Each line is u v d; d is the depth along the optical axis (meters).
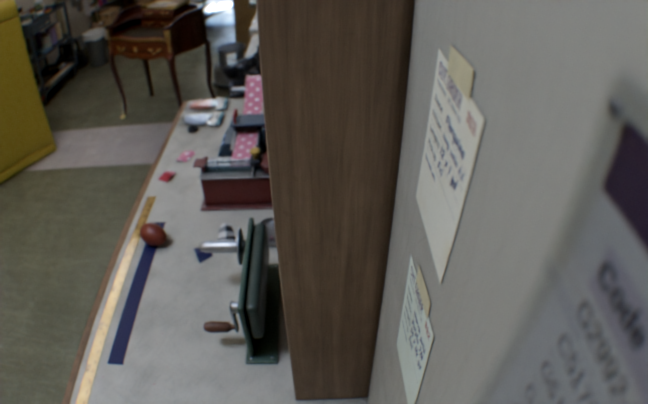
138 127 3.442
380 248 0.540
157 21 3.227
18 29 2.511
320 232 0.518
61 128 3.477
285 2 0.354
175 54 3.103
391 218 0.511
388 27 0.373
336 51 0.385
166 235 1.136
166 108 3.705
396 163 0.464
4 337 1.775
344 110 0.423
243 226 1.171
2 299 1.965
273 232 1.151
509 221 0.194
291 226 0.510
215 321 0.842
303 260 0.545
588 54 0.123
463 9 0.236
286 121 0.426
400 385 0.456
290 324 0.627
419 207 0.365
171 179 1.336
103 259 2.262
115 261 1.053
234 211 1.219
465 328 0.253
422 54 0.337
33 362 1.692
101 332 0.877
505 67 0.189
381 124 0.434
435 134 0.310
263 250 0.880
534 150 0.167
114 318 0.911
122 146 3.207
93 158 3.077
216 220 1.188
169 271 1.035
